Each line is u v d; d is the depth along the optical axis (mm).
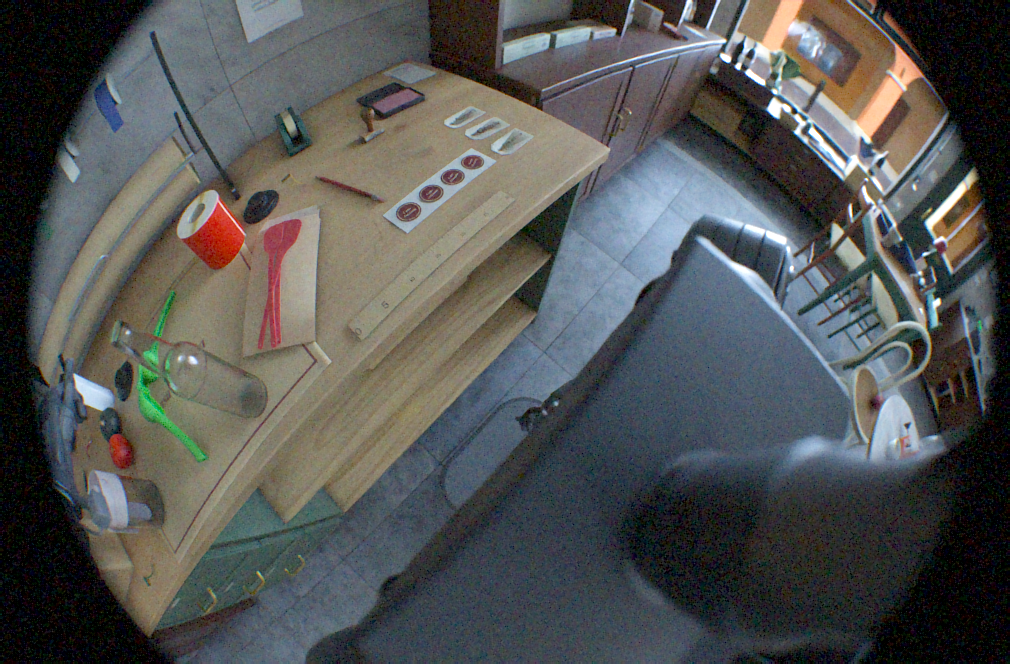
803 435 123
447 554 100
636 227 1674
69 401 75
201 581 297
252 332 381
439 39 701
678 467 115
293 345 388
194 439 315
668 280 152
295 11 368
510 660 81
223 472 307
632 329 144
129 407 300
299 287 408
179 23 159
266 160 533
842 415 128
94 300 241
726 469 81
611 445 119
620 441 120
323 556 956
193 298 398
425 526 1065
